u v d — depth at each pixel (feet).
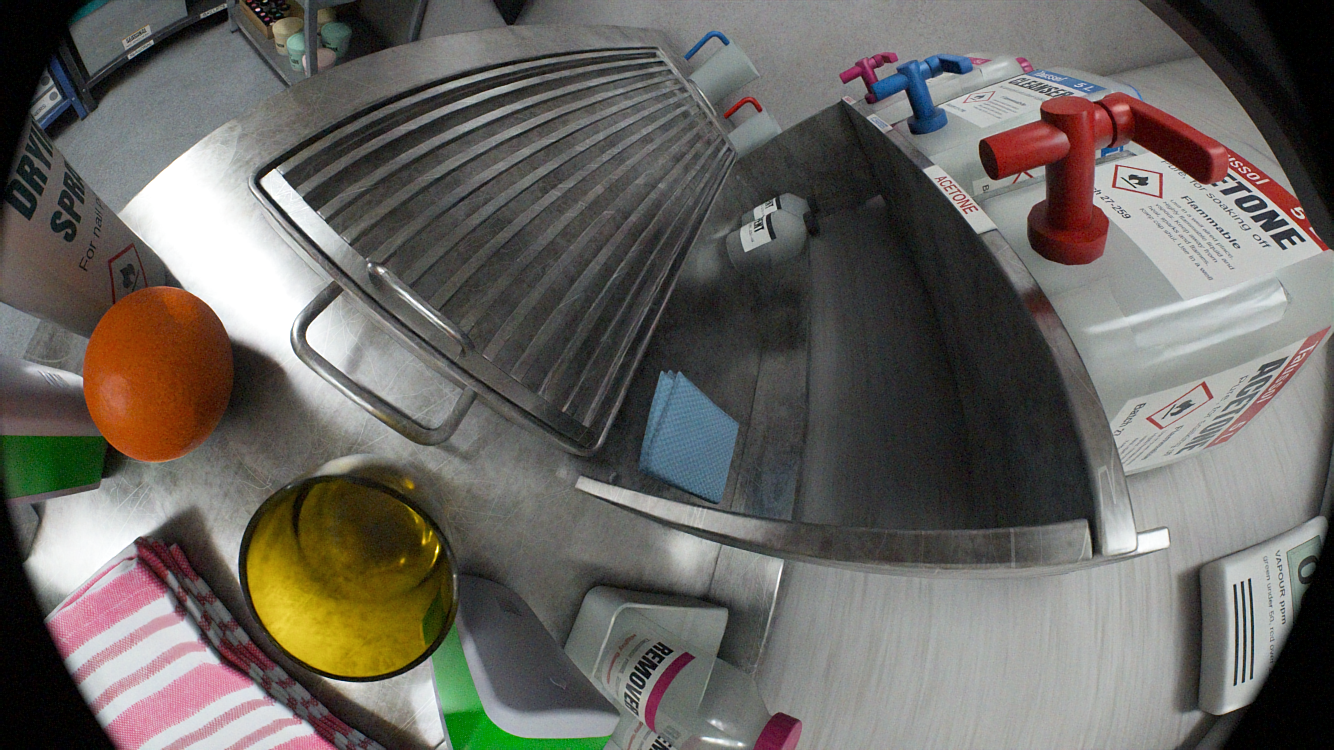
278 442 0.248
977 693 0.240
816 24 1.405
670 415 0.885
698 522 0.383
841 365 1.194
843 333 1.288
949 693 0.286
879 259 1.386
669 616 0.720
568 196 0.791
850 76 0.920
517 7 1.644
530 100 0.632
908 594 0.536
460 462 0.482
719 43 1.749
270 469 0.227
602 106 0.983
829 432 1.048
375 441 0.377
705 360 1.129
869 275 1.376
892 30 1.212
